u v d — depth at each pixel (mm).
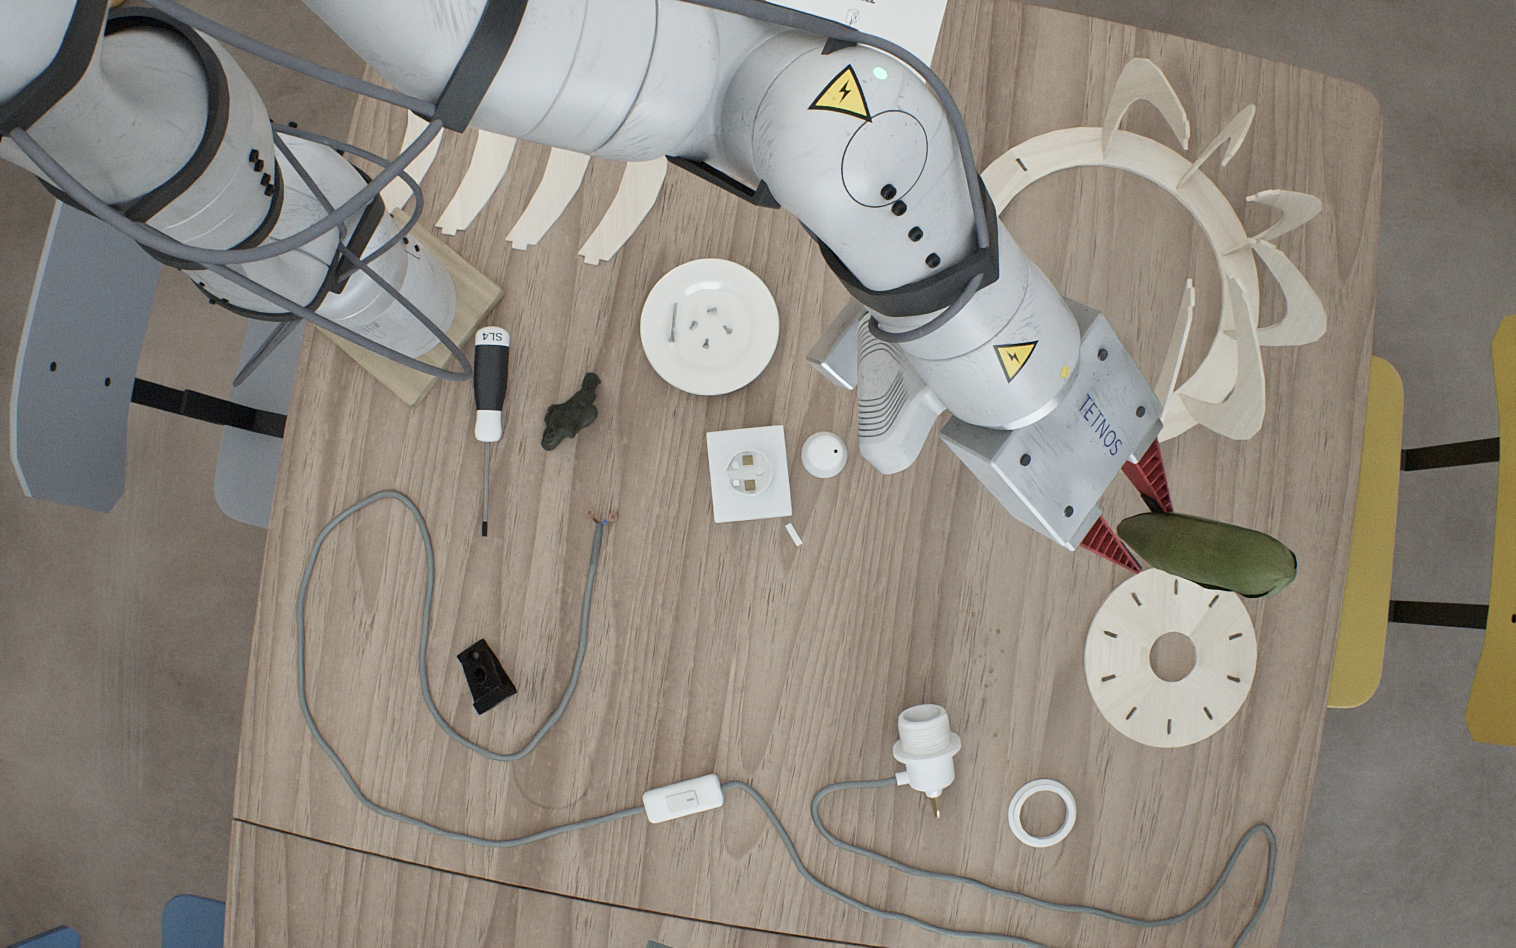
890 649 1002
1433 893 1723
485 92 383
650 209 1024
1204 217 1019
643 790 994
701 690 1000
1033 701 999
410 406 1013
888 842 992
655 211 1024
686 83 413
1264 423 1014
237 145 487
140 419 1766
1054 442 615
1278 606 1004
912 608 1004
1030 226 1024
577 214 1024
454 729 997
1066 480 632
